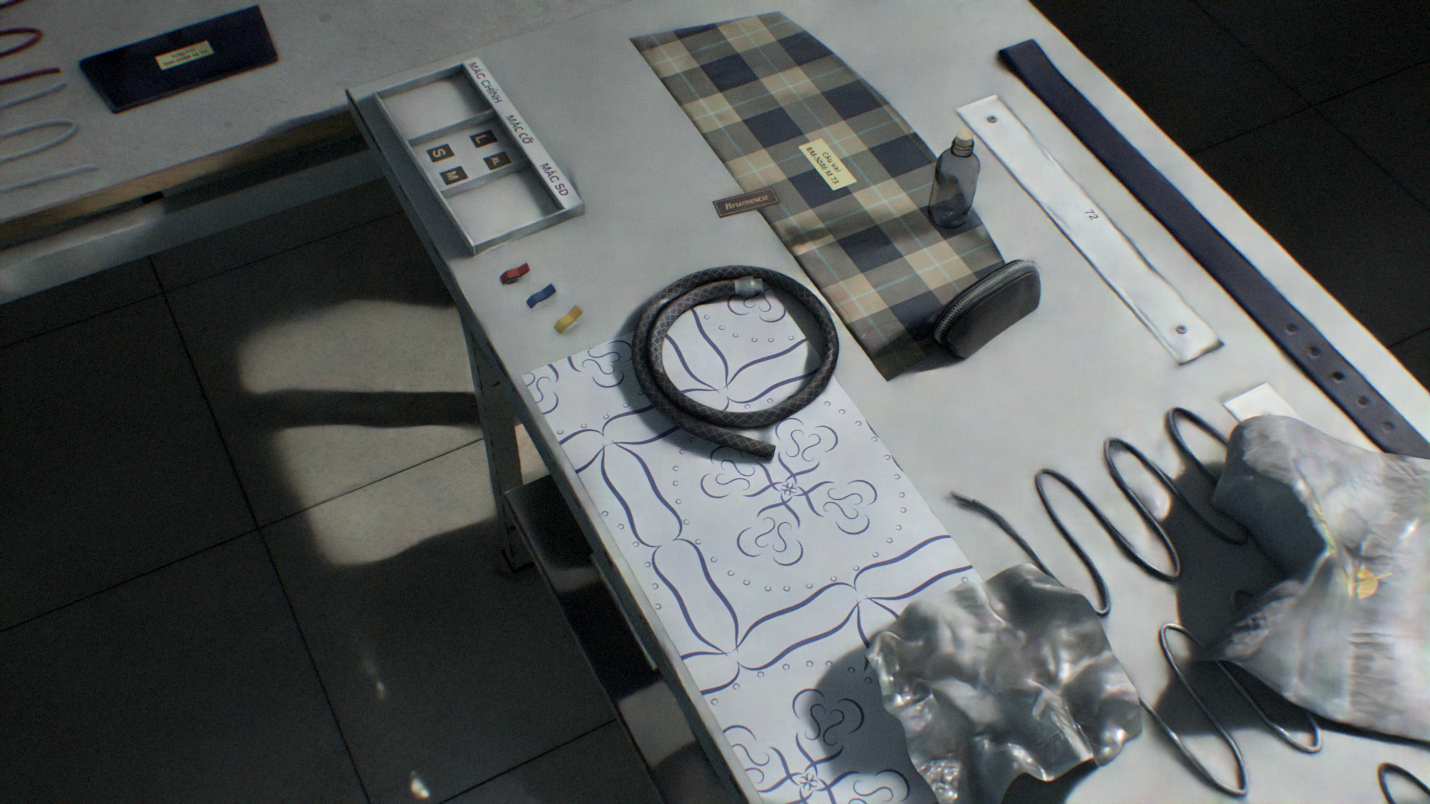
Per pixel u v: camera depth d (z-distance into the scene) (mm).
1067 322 1255
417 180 1334
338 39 1526
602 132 1381
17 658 1899
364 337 2244
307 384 2186
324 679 1895
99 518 2032
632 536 1109
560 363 1209
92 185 1386
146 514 2039
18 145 1415
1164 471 1163
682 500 1130
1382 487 1157
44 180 1384
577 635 1736
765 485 1141
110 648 1912
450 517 2052
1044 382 1214
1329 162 2555
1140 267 1296
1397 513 1140
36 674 1886
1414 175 2541
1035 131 1401
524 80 1422
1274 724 1028
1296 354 1238
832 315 1251
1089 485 1152
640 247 1292
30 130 1429
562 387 1194
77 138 1424
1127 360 1231
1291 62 2718
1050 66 1455
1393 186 2523
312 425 2140
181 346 2223
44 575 1975
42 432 2118
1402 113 2640
